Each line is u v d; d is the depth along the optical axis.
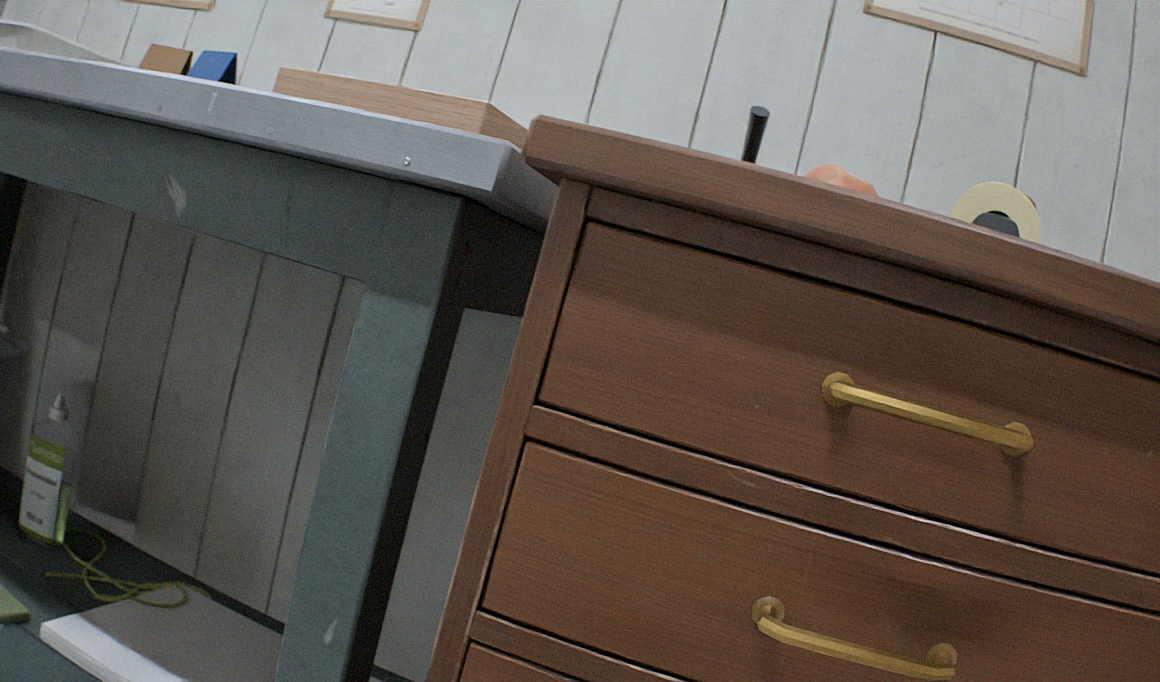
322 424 1.310
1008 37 1.092
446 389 1.264
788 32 1.174
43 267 1.479
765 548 0.469
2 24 0.992
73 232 1.463
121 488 1.404
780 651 0.463
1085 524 0.425
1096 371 0.429
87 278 1.447
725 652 0.470
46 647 0.913
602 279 0.500
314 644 0.674
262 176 0.715
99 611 1.018
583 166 0.485
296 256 0.702
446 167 0.630
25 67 0.752
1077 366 0.432
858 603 0.454
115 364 1.419
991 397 0.444
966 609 0.439
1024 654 0.428
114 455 1.411
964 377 0.448
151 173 0.746
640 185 0.478
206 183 0.729
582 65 1.243
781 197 0.458
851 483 0.460
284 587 1.313
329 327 1.317
